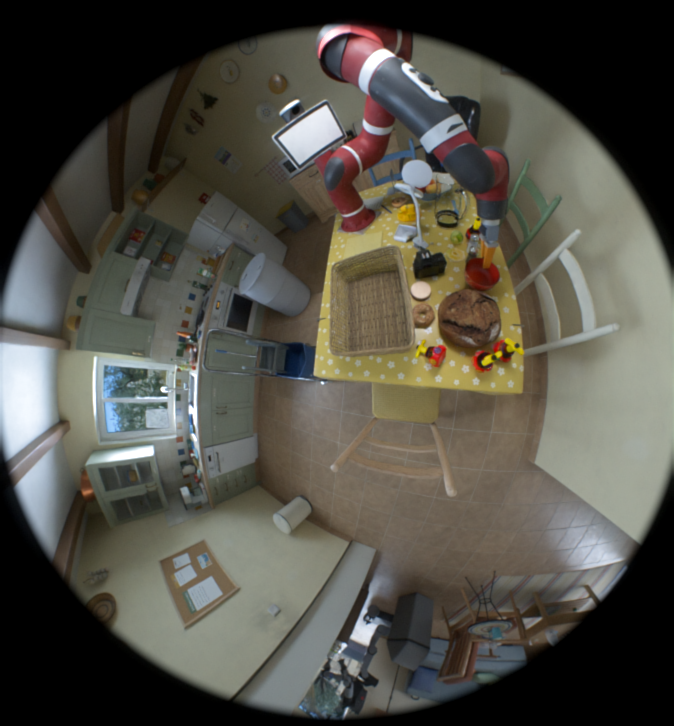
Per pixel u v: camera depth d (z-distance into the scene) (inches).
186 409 57.88
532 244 18.55
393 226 21.11
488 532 24.48
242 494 64.10
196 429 48.73
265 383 79.04
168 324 47.29
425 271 17.32
